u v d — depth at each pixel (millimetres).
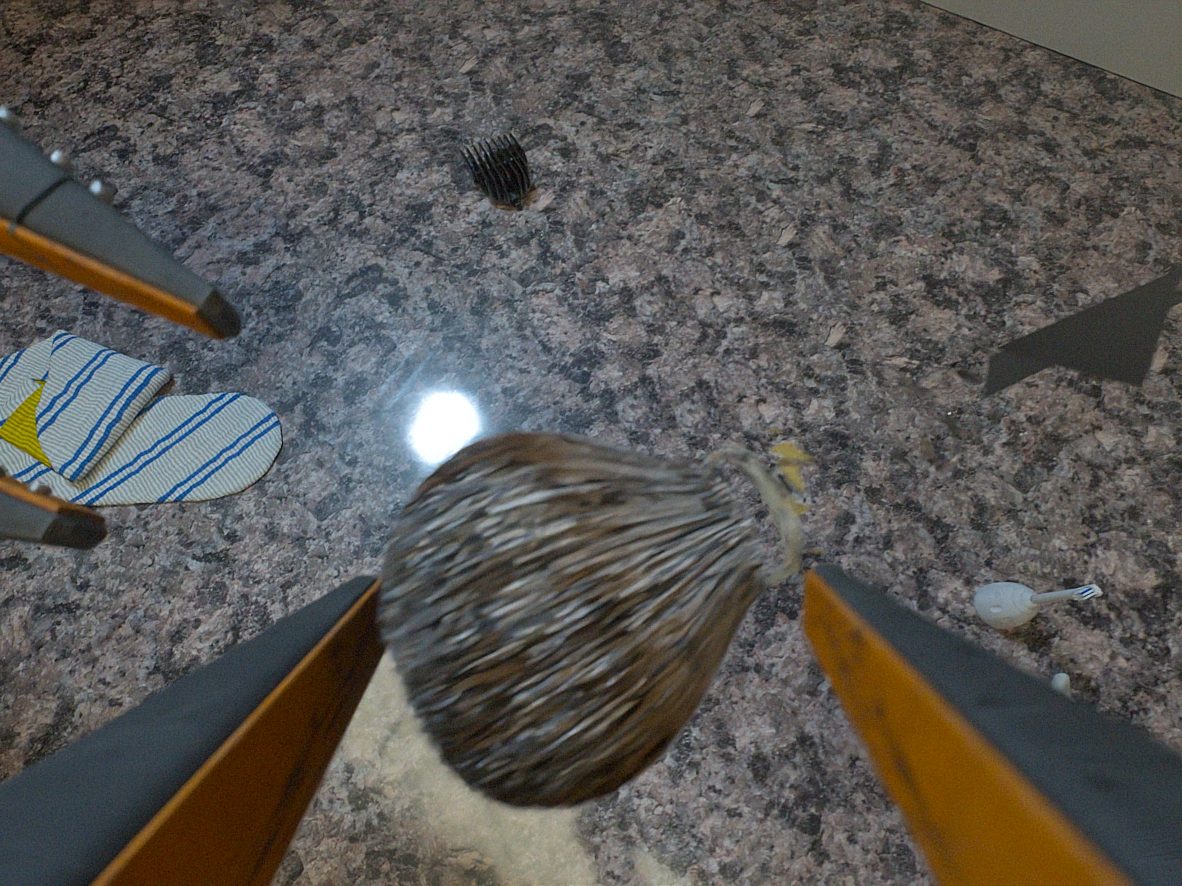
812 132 535
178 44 582
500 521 75
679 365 456
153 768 52
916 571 401
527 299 477
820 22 584
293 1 601
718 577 84
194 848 50
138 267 94
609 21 587
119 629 393
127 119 548
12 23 594
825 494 420
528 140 535
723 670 381
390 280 485
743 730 369
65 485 421
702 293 478
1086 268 483
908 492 420
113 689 380
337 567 405
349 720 82
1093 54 553
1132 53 538
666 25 584
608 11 592
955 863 57
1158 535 408
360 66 569
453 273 487
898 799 68
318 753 72
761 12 589
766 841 348
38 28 591
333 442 437
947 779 58
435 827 352
